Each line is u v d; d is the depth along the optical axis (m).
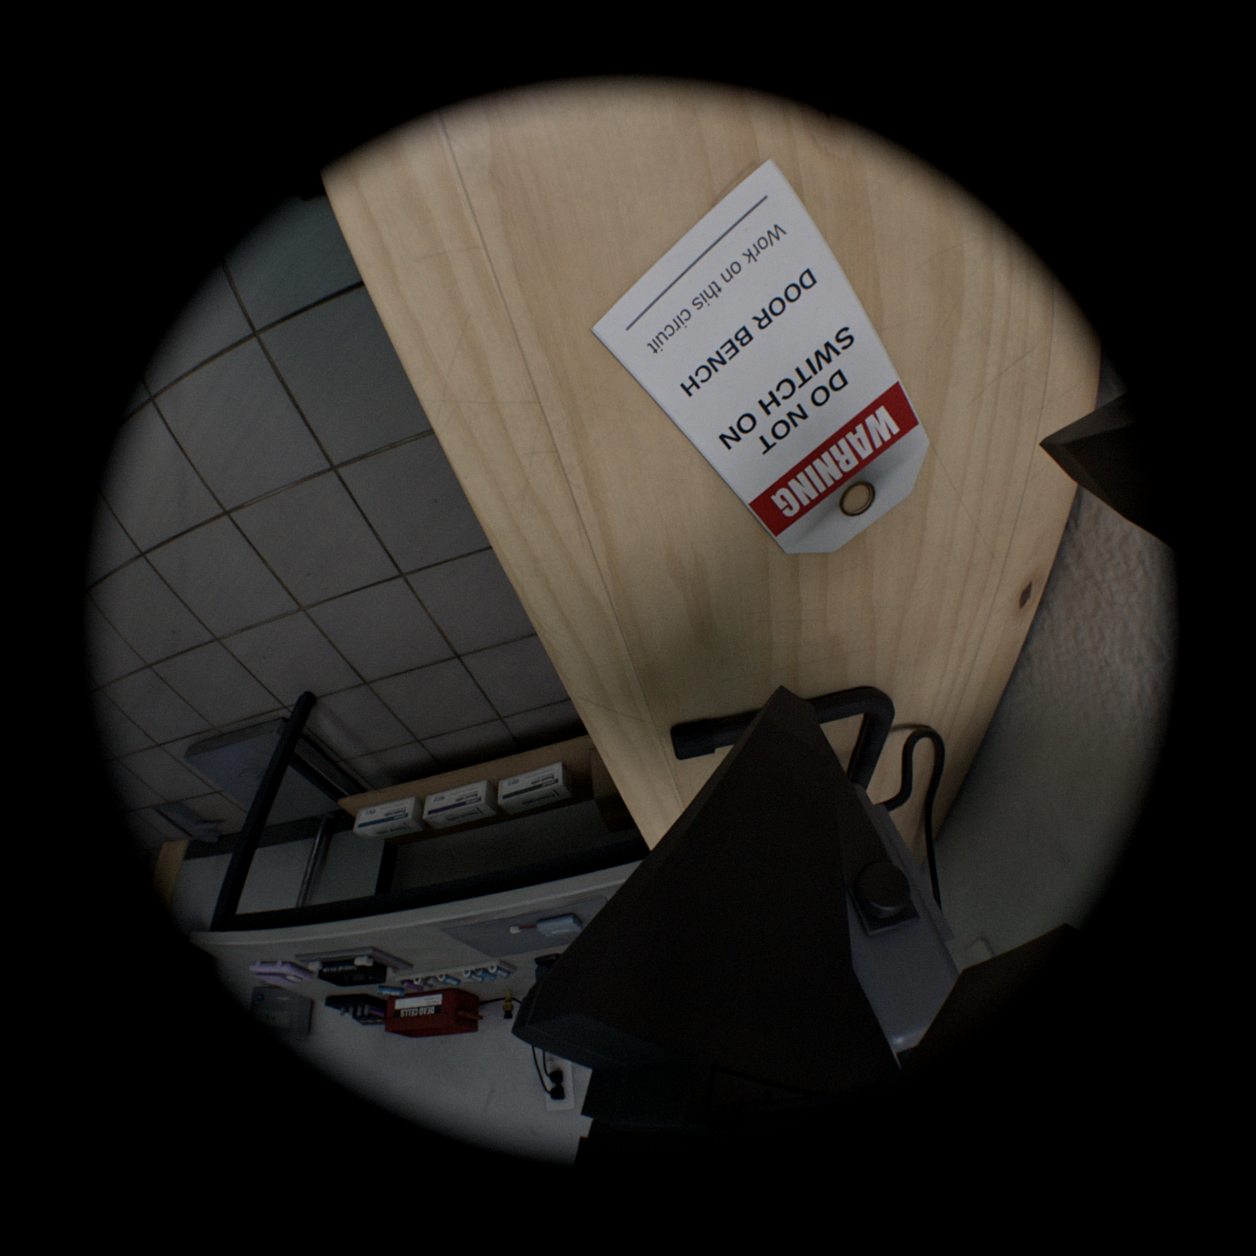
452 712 1.529
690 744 0.259
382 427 0.961
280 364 0.846
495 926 0.792
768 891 0.076
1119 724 0.216
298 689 1.376
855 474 0.185
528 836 1.539
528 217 0.121
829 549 0.207
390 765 1.657
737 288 0.139
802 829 0.087
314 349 0.843
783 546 0.203
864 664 0.264
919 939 0.179
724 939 0.068
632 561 0.199
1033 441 0.187
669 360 0.150
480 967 0.916
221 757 1.406
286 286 0.763
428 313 0.133
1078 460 0.061
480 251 0.125
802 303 0.143
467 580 1.228
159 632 1.172
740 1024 0.061
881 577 0.224
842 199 0.126
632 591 0.209
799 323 0.147
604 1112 0.061
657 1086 0.056
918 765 0.352
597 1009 0.054
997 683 0.299
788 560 0.210
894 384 0.164
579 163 0.114
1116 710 0.217
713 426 0.166
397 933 0.778
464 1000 1.050
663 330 0.144
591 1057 0.065
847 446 0.177
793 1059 0.060
